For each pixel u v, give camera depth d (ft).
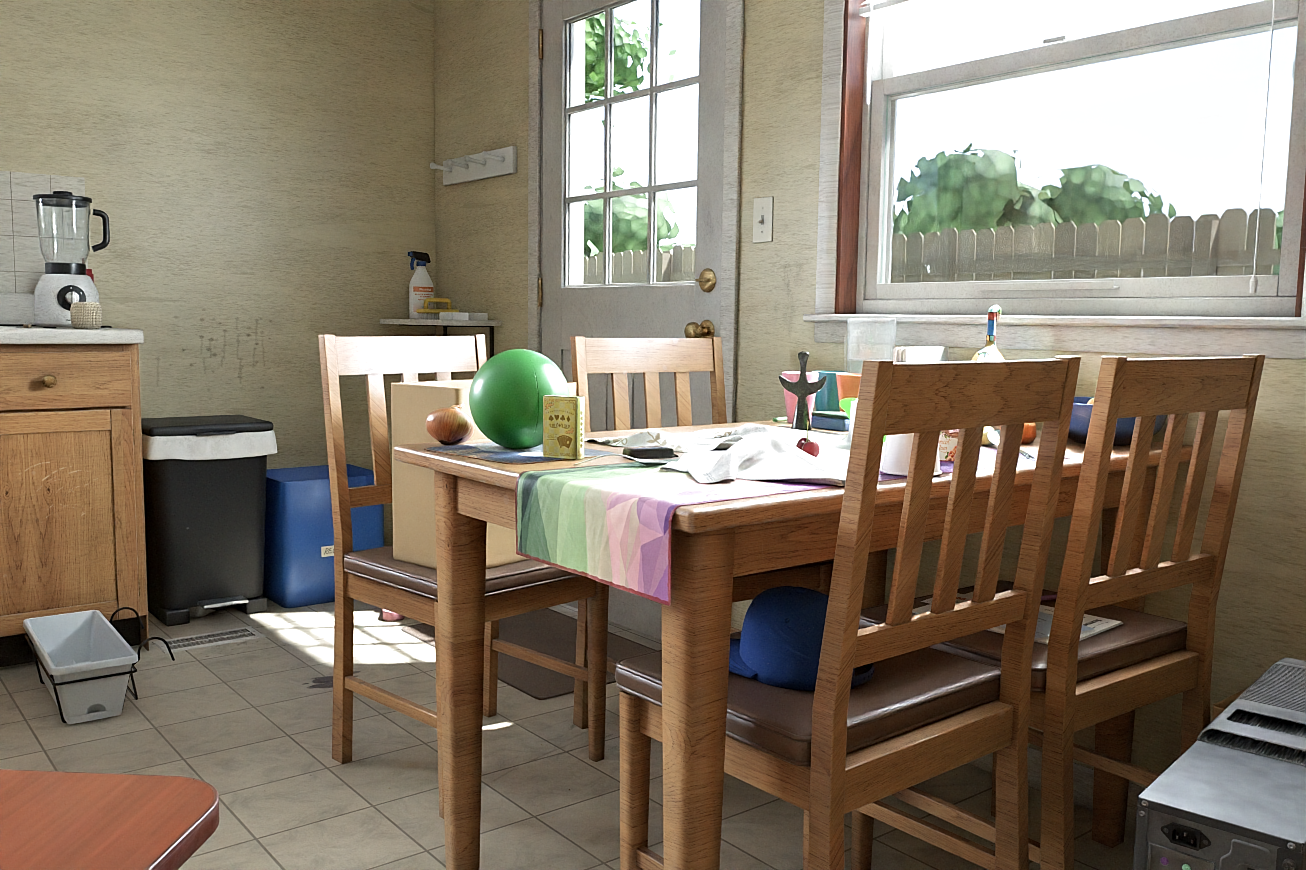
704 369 8.933
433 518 7.059
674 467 5.007
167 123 11.761
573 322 11.553
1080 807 7.216
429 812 7.010
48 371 9.492
